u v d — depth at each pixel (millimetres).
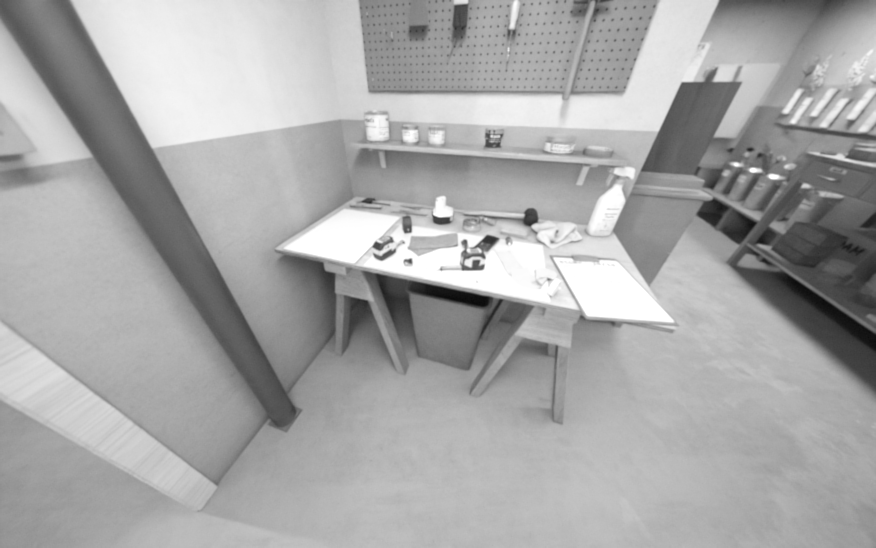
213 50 708
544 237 988
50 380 526
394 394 1245
